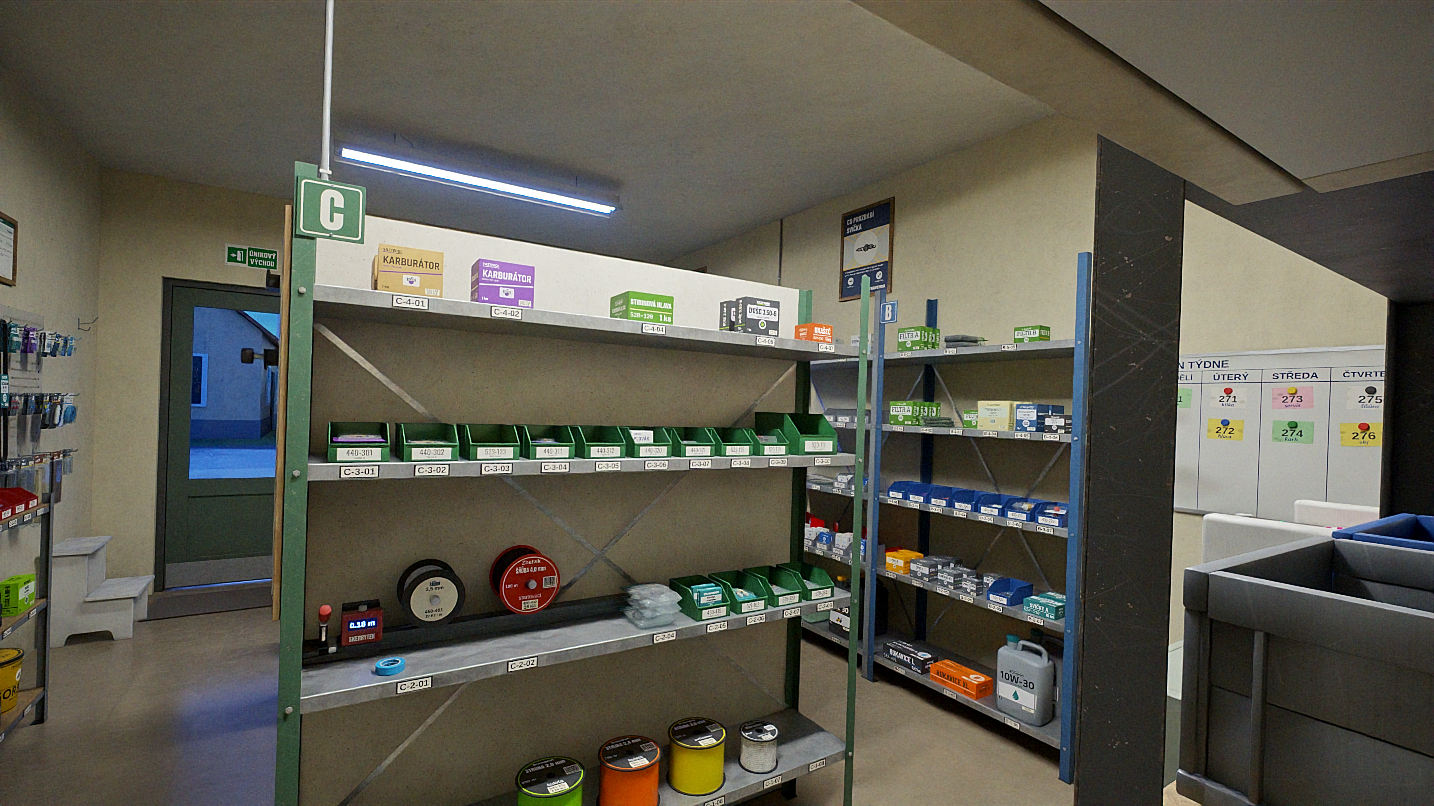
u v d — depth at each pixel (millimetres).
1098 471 280
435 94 2831
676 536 1928
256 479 4400
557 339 1712
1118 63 123
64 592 3197
